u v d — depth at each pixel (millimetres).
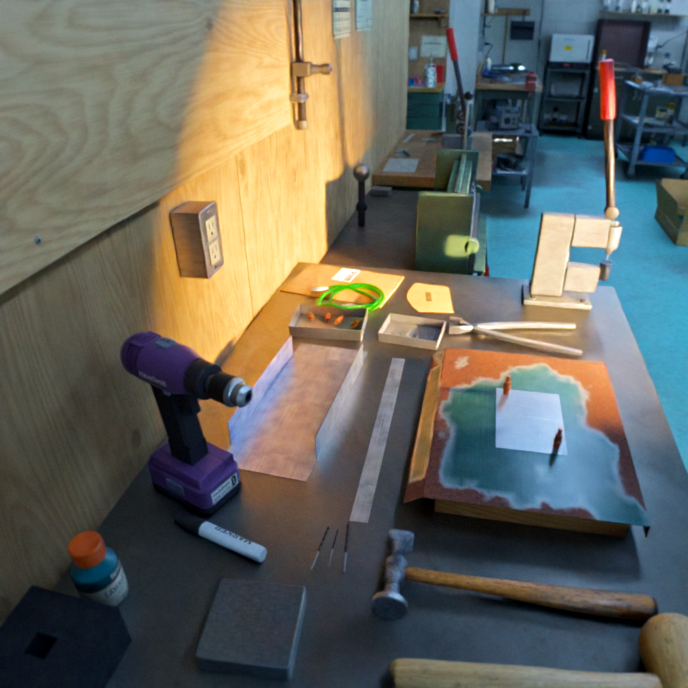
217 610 612
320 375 1052
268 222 1273
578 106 7658
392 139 2888
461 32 4770
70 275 649
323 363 1087
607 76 1050
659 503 770
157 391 719
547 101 7717
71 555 594
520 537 727
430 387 958
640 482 806
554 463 778
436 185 2023
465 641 605
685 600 637
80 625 556
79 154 610
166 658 589
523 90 4993
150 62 719
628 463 774
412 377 1045
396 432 912
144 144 731
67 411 667
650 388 1006
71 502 689
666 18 6883
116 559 630
